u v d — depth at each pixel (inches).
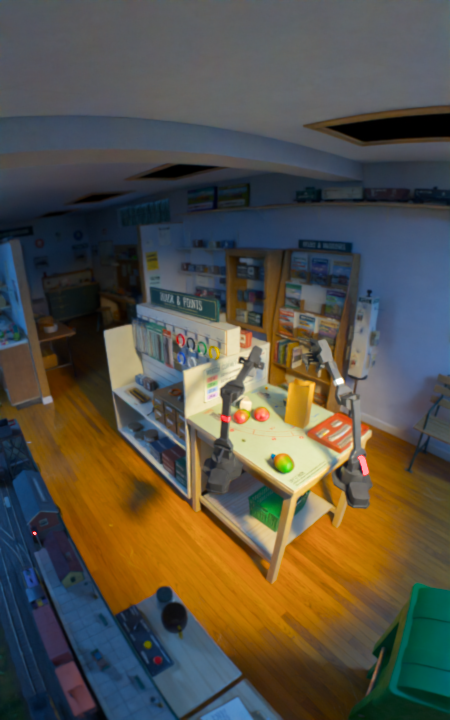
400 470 102.94
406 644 32.88
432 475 97.28
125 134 58.86
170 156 70.00
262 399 92.87
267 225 148.25
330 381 130.15
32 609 42.91
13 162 57.11
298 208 130.64
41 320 199.74
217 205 171.53
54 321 215.30
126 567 84.93
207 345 94.72
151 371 129.95
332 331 125.28
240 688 32.60
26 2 19.60
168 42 30.23
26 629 39.96
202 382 87.20
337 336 121.86
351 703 45.68
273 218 143.86
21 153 51.99
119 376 131.64
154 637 39.67
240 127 67.39
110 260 306.68
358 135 65.51
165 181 154.12
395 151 75.56
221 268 175.49
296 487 60.93
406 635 34.01
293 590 72.54
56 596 43.49
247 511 89.94
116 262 295.08
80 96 44.60
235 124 65.10
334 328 124.14
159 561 85.86
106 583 80.74
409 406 112.86
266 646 61.16
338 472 62.25
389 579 68.75
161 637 40.25
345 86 39.29
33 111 47.61
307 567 77.69
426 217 87.26
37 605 41.64
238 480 101.79
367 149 78.53
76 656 36.55
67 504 108.51
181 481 105.51
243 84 42.94
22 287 150.60
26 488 58.79
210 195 168.78
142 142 61.11
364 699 35.71
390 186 93.97
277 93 45.81
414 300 100.80
